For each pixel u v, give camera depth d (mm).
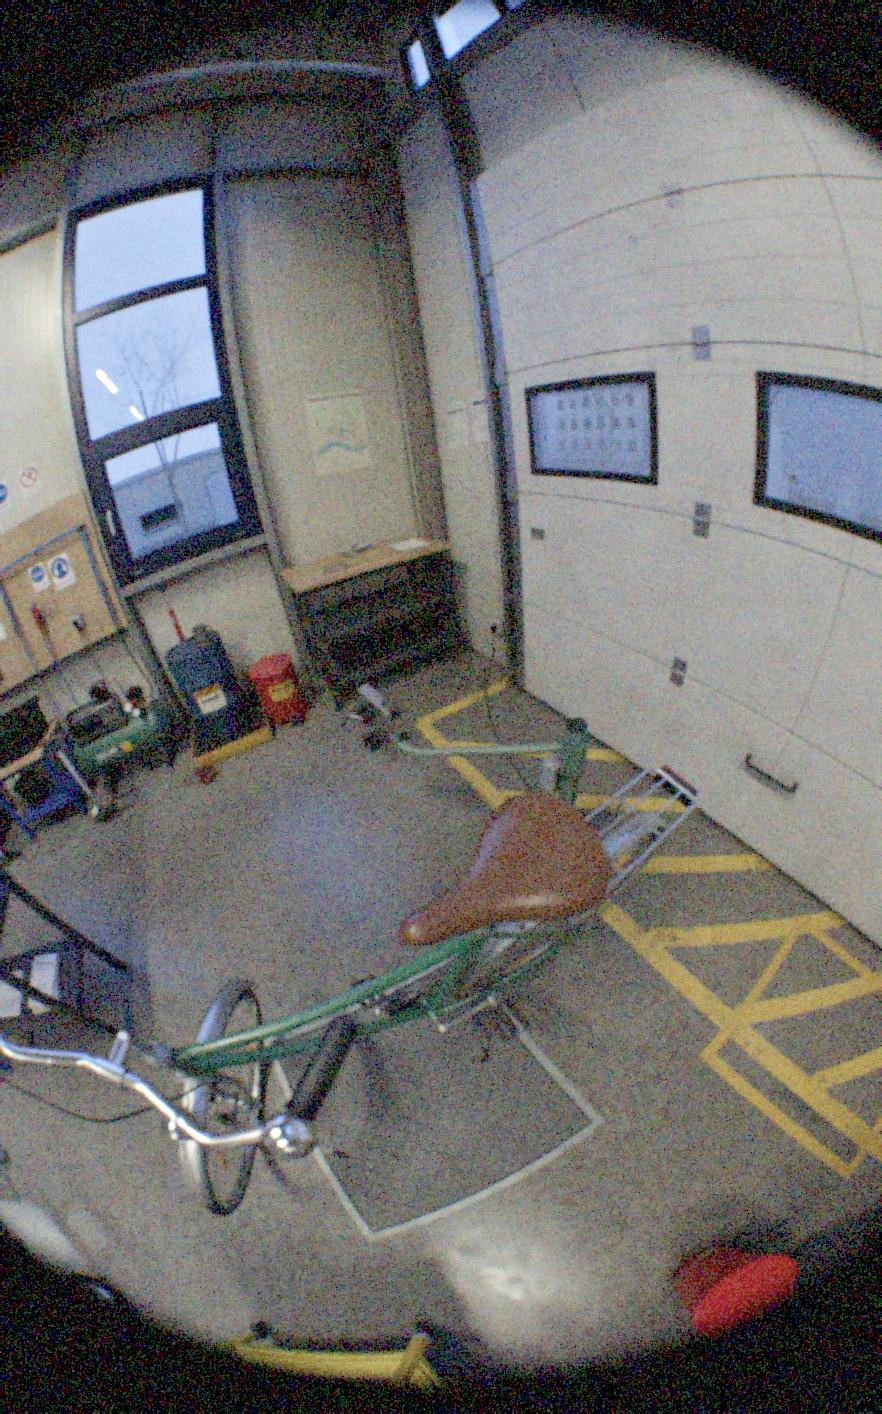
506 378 1436
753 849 1256
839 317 321
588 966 1064
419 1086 792
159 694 2301
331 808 1811
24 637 1553
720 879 1204
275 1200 401
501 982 834
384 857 1555
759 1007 752
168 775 2110
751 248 366
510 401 1498
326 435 2267
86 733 1850
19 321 636
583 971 1053
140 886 1420
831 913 900
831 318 342
